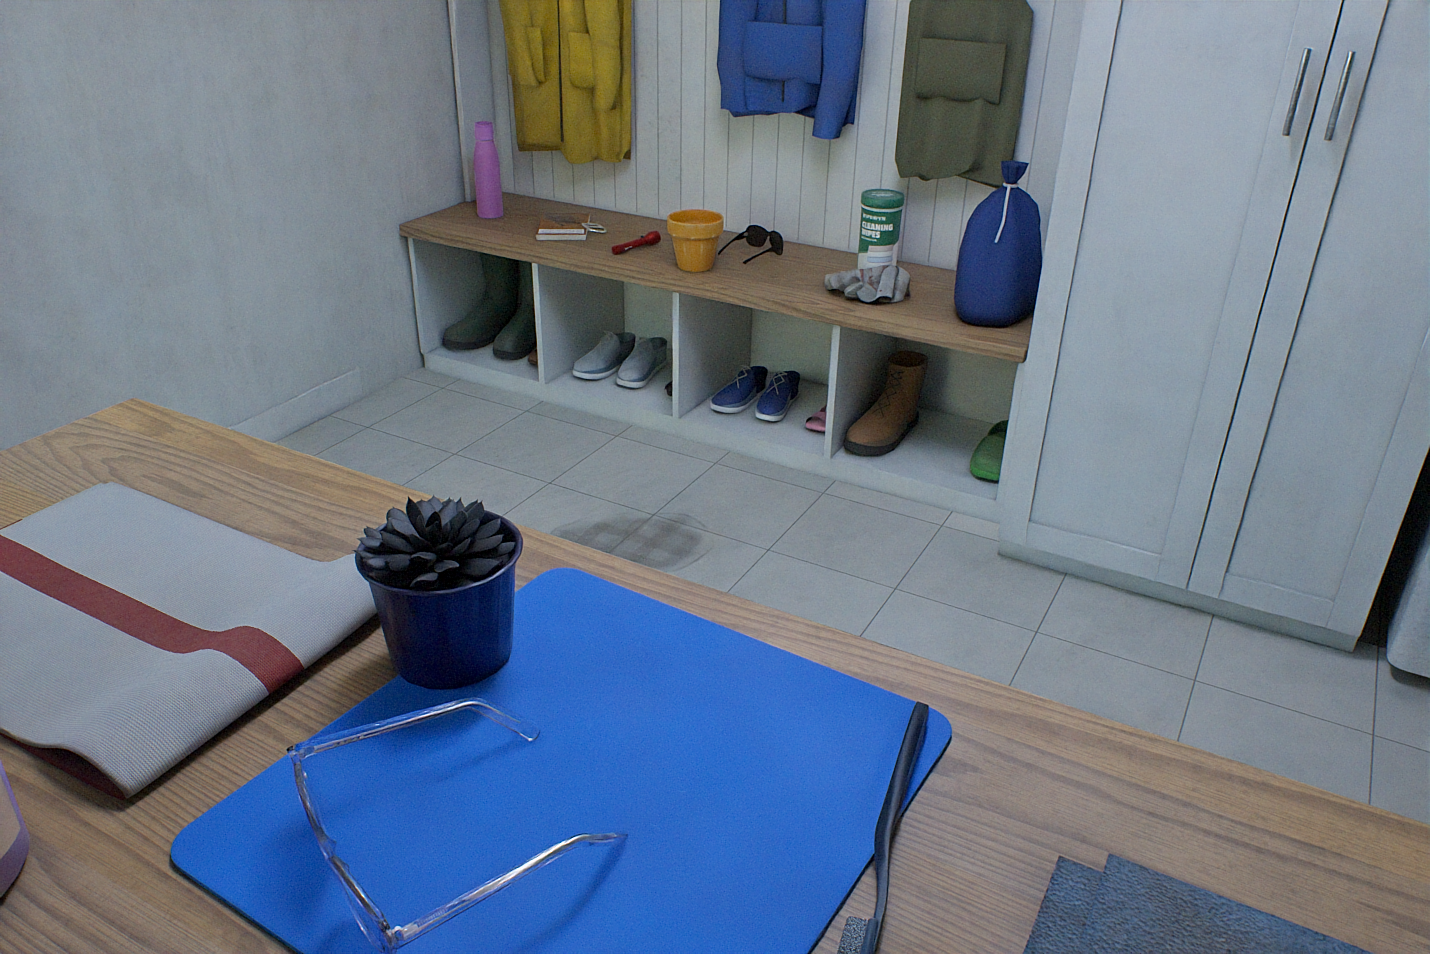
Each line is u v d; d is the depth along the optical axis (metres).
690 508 2.702
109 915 0.540
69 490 0.899
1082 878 0.545
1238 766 0.641
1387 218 1.871
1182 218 2.027
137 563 0.796
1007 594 2.401
